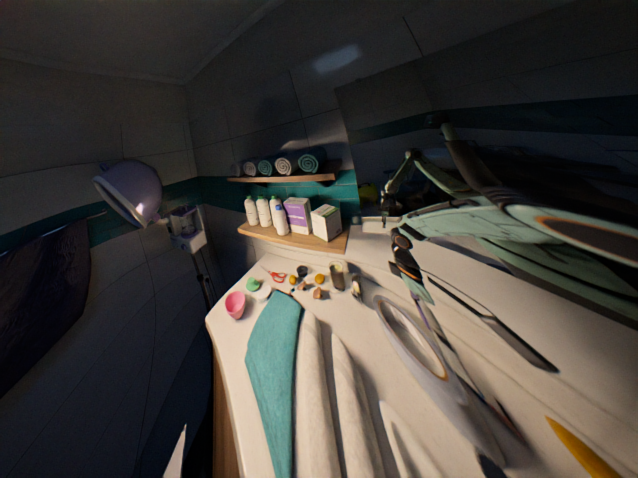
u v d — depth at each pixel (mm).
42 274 594
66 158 750
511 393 380
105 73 1051
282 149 871
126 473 764
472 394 370
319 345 383
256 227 778
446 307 416
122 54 973
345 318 437
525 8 345
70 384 664
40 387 630
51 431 649
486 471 319
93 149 890
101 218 803
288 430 337
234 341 439
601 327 341
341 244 466
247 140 1051
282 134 870
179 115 1542
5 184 614
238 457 350
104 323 715
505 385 384
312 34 733
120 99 1130
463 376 300
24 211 624
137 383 779
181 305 963
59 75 807
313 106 747
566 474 344
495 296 380
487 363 398
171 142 1401
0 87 669
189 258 1167
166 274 972
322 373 356
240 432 353
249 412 361
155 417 822
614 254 218
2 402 598
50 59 768
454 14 386
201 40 1102
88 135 883
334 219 540
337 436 336
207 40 1119
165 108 1441
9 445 610
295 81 808
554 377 369
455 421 346
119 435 746
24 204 627
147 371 803
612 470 336
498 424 357
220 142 1250
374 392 359
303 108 783
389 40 496
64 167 733
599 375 352
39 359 584
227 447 417
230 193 1184
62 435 662
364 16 554
